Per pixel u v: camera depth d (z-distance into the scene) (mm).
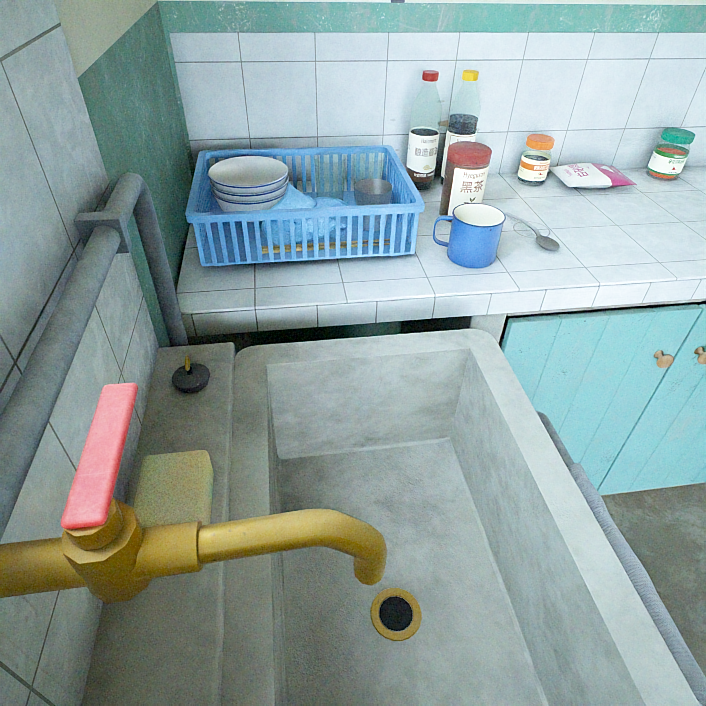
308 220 957
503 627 656
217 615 449
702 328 1031
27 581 226
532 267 928
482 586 695
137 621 443
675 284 919
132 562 229
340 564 714
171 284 676
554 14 1056
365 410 808
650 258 963
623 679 442
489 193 1170
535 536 589
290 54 1025
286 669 609
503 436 657
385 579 699
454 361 766
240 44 1001
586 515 545
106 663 418
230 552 240
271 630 451
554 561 549
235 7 967
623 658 441
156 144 836
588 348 1019
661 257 967
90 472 225
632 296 922
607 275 913
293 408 780
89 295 391
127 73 697
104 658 420
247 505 545
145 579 243
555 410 1136
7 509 258
